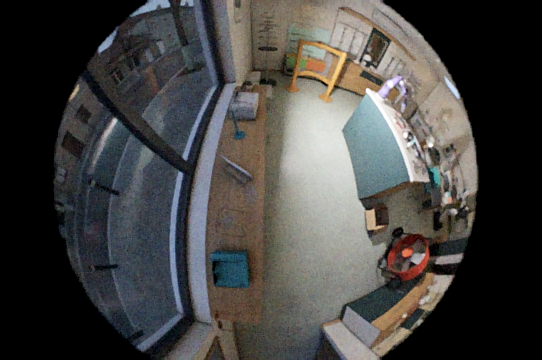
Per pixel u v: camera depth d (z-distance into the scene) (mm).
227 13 356
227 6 280
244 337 711
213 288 537
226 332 555
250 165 803
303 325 799
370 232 1213
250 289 551
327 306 897
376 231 1080
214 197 729
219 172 783
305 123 1733
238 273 513
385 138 863
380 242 1152
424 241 551
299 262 1131
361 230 1229
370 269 1030
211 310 470
